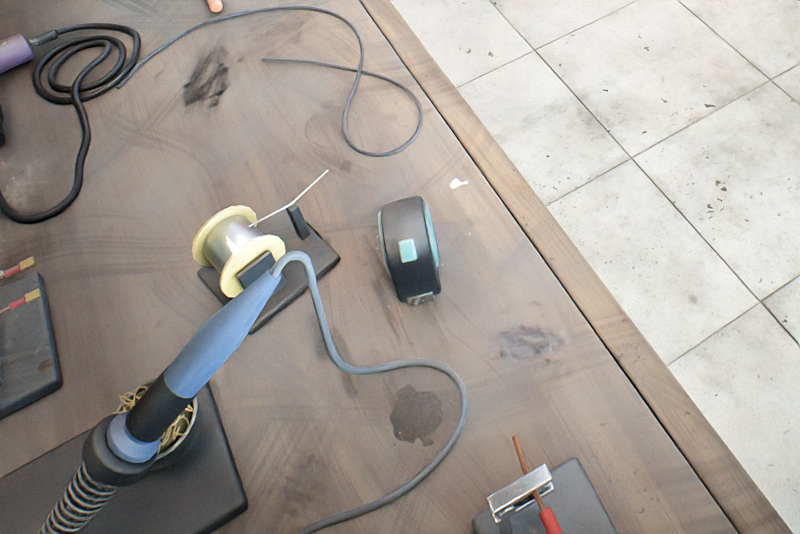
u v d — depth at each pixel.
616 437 0.594
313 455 0.598
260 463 0.596
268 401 0.628
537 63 2.085
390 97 0.845
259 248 0.656
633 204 1.767
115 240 0.741
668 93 1.986
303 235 0.716
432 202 0.749
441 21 2.220
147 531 0.556
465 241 0.718
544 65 2.079
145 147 0.817
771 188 1.774
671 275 1.642
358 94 0.851
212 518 0.560
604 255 1.683
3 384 0.636
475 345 0.650
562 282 0.685
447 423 0.608
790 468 1.376
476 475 0.581
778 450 1.397
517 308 0.670
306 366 0.646
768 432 1.419
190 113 0.846
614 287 1.631
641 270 1.654
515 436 0.547
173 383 0.501
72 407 0.634
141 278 0.712
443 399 0.621
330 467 0.591
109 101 0.866
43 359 0.649
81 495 0.509
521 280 0.688
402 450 0.597
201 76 0.883
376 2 0.953
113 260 0.726
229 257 0.649
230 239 0.657
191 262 0.720
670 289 1.621
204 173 0.789
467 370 0.636
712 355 1.521
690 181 1.800
